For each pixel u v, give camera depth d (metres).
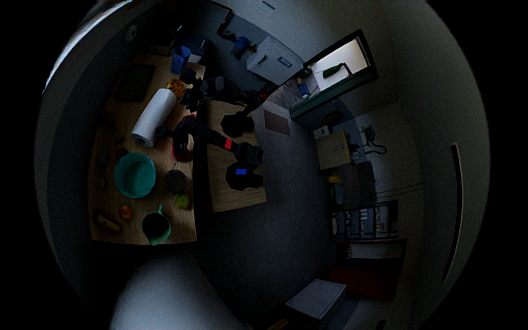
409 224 1.594
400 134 2.002
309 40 1.108
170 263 0.437
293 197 2.410
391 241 1.845
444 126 0.463
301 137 3.097
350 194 2.501
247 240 1.634
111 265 0.278
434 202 0.876
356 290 1.587
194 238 0.558
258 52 1.180
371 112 2.585
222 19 0.805
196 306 0.221
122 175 0.385
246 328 0.213
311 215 2.655
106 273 0.192
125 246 0.586
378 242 2.110
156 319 0.095
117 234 0.313
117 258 0.386
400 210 1.866
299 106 2.806
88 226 0.204
